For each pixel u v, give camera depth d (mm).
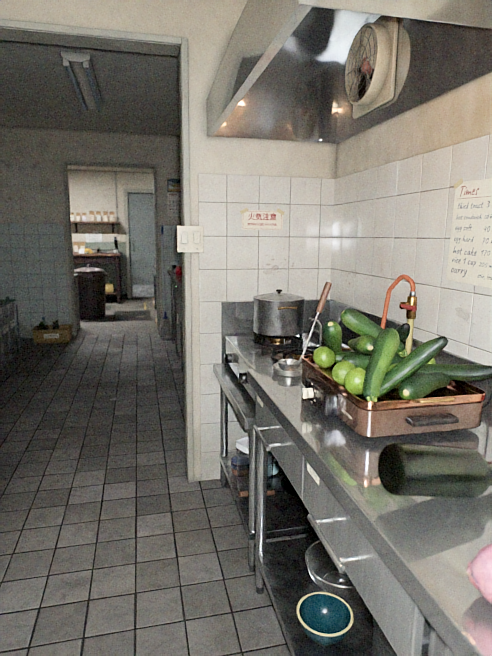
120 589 1648
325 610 1310
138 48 2028
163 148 5572
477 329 1328
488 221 1271
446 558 632
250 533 1692
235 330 2240
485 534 684
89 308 6879
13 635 1456
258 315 2005
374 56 1748
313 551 1500
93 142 5391
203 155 2098
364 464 891
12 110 4526
